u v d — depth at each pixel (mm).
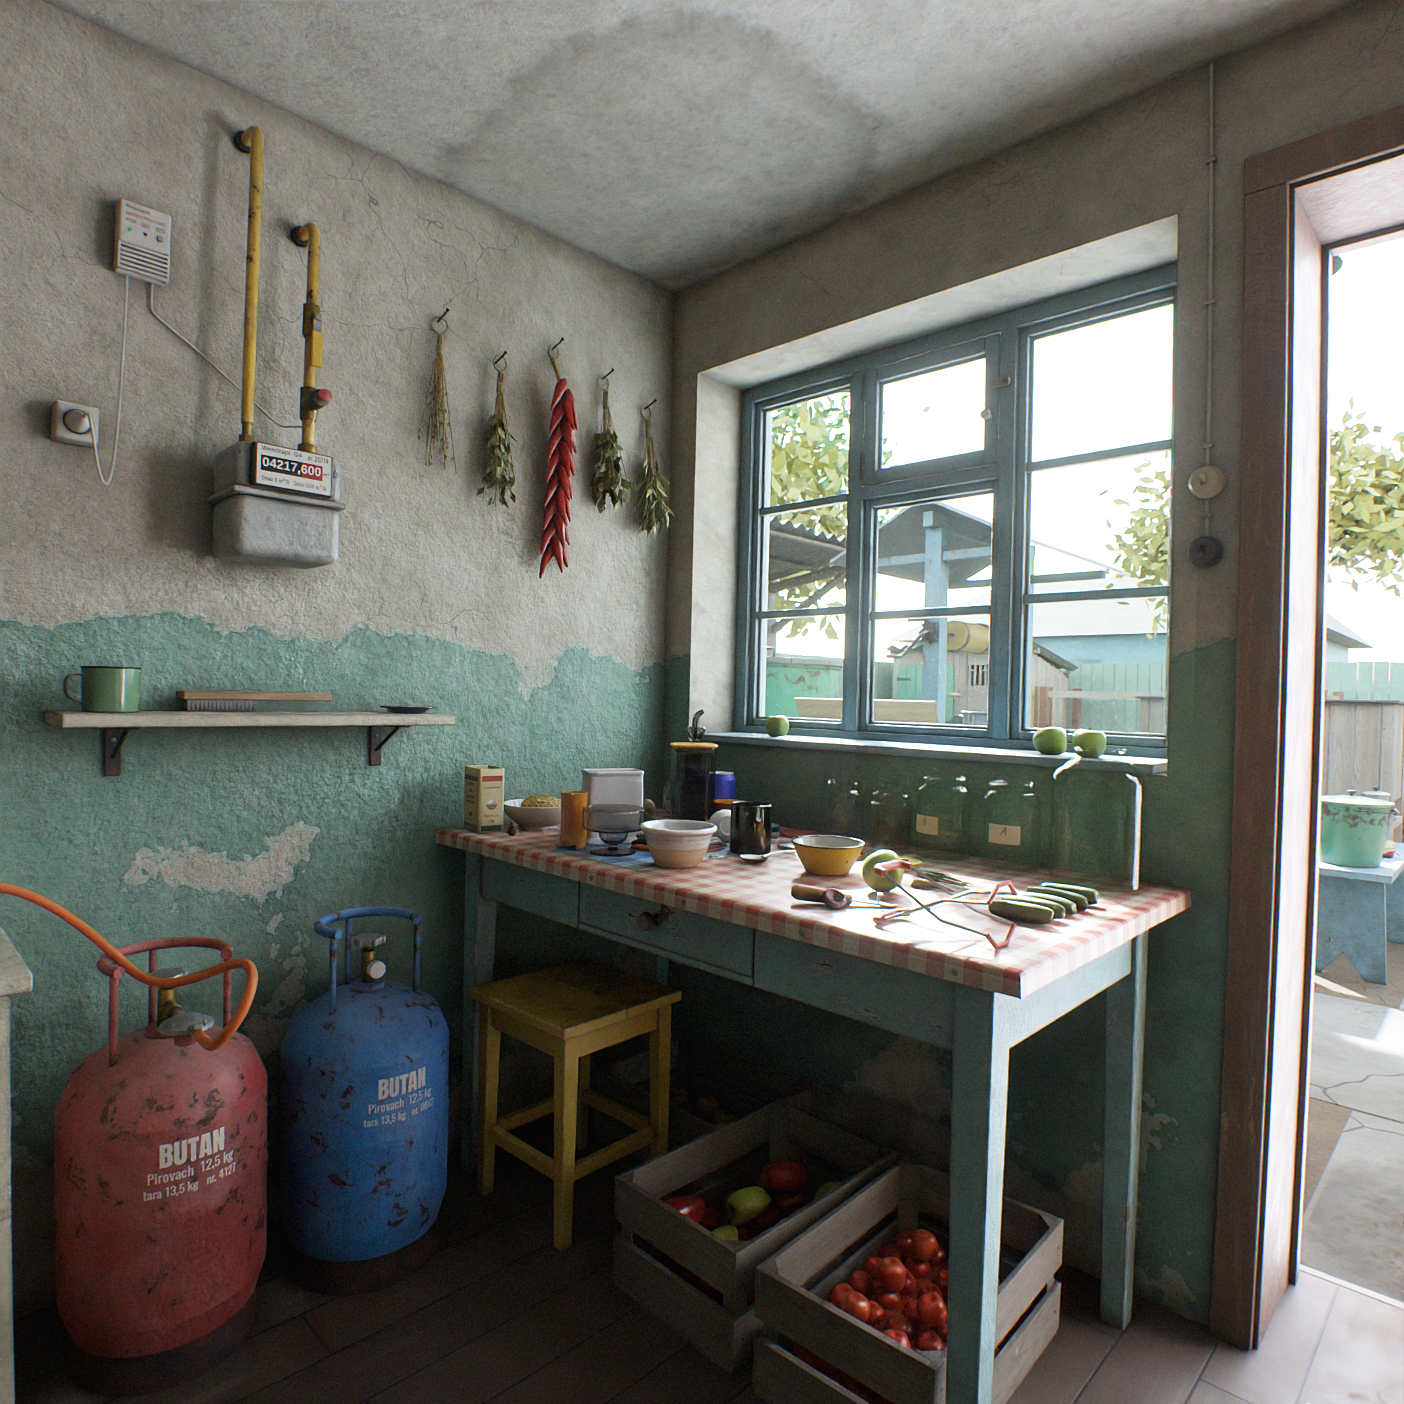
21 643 1404
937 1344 1297
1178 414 1523
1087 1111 1617
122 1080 1281
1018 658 1925
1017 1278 1309
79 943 1471
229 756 1638
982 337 1982
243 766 1656
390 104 1654
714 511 2423
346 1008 1556
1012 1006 1125
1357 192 1399
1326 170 1358
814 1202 1491
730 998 2256
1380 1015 3004
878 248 1965
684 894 1379
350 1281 1505
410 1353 1375
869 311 1980
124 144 1485
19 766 1406
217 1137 1314
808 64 1525
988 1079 1064
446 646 1958
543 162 1834
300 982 1740
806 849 1518
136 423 1513
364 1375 1325
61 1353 1338
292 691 1719
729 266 2270
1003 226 1755
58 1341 1363
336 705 1782
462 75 1571
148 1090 1274
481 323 2002
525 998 1784
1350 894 3437
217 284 1600
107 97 1464
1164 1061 1525
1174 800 1523
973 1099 1077
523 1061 2129
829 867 1514
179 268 1553
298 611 1724
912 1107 1879
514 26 1450
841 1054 2012
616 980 1913
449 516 1957
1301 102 1390
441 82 1591
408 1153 1538
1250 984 1421
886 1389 1160
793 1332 1265
